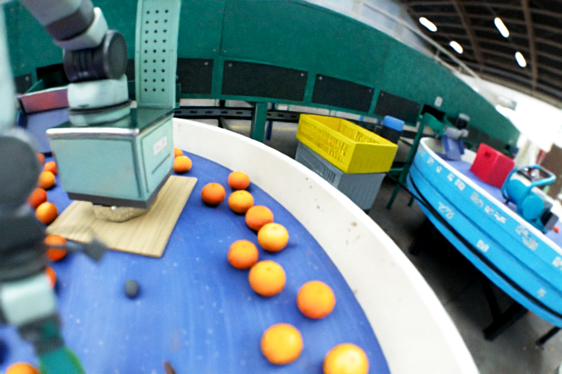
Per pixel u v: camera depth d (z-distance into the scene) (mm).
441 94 1787
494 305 1129
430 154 1261
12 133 106
